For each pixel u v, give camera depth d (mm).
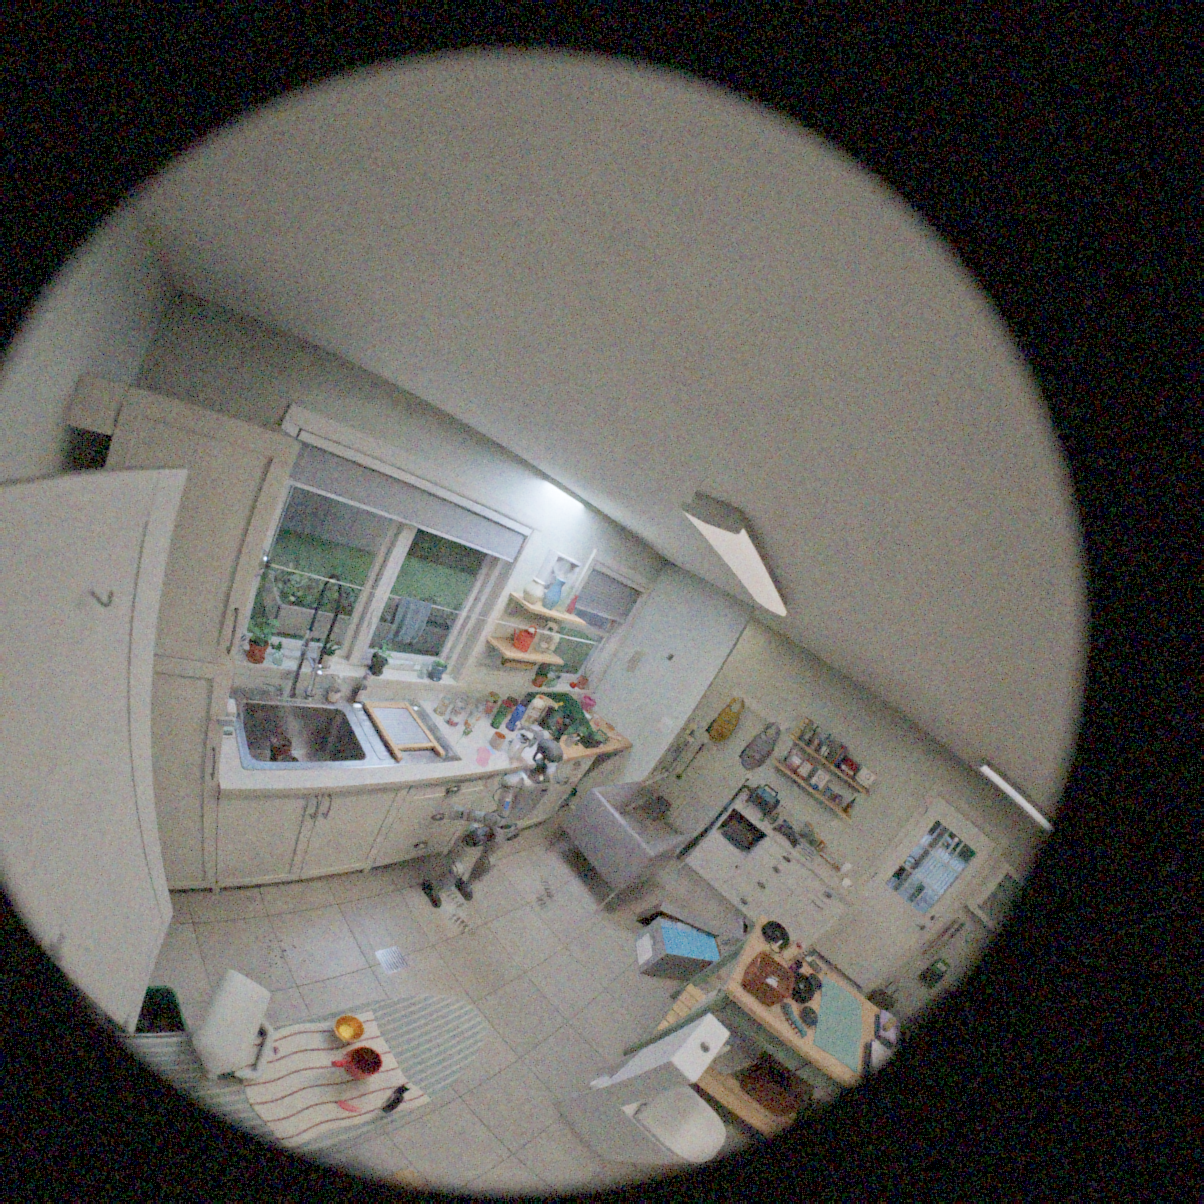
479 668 2626
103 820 374
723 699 3943
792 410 378
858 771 2731
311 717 1871
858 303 168
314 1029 584
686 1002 1629
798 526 734
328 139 172
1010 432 131
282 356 1128
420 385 1305
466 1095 962
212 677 991
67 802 279
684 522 1463
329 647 1892
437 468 1755
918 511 349
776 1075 996
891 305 144
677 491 1089
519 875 2572
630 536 2936
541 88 103
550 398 858
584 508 2491
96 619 318
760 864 2847
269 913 1456
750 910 2768
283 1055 473
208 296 791
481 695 2778
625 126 122
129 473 294
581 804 2788
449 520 1970
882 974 1872
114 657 376
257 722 1678
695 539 1677
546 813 3100
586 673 3701
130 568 366
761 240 174
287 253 460
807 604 1441
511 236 311
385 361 1121
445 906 2062
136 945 447
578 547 2641
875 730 2780
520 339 597
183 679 936
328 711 1924
